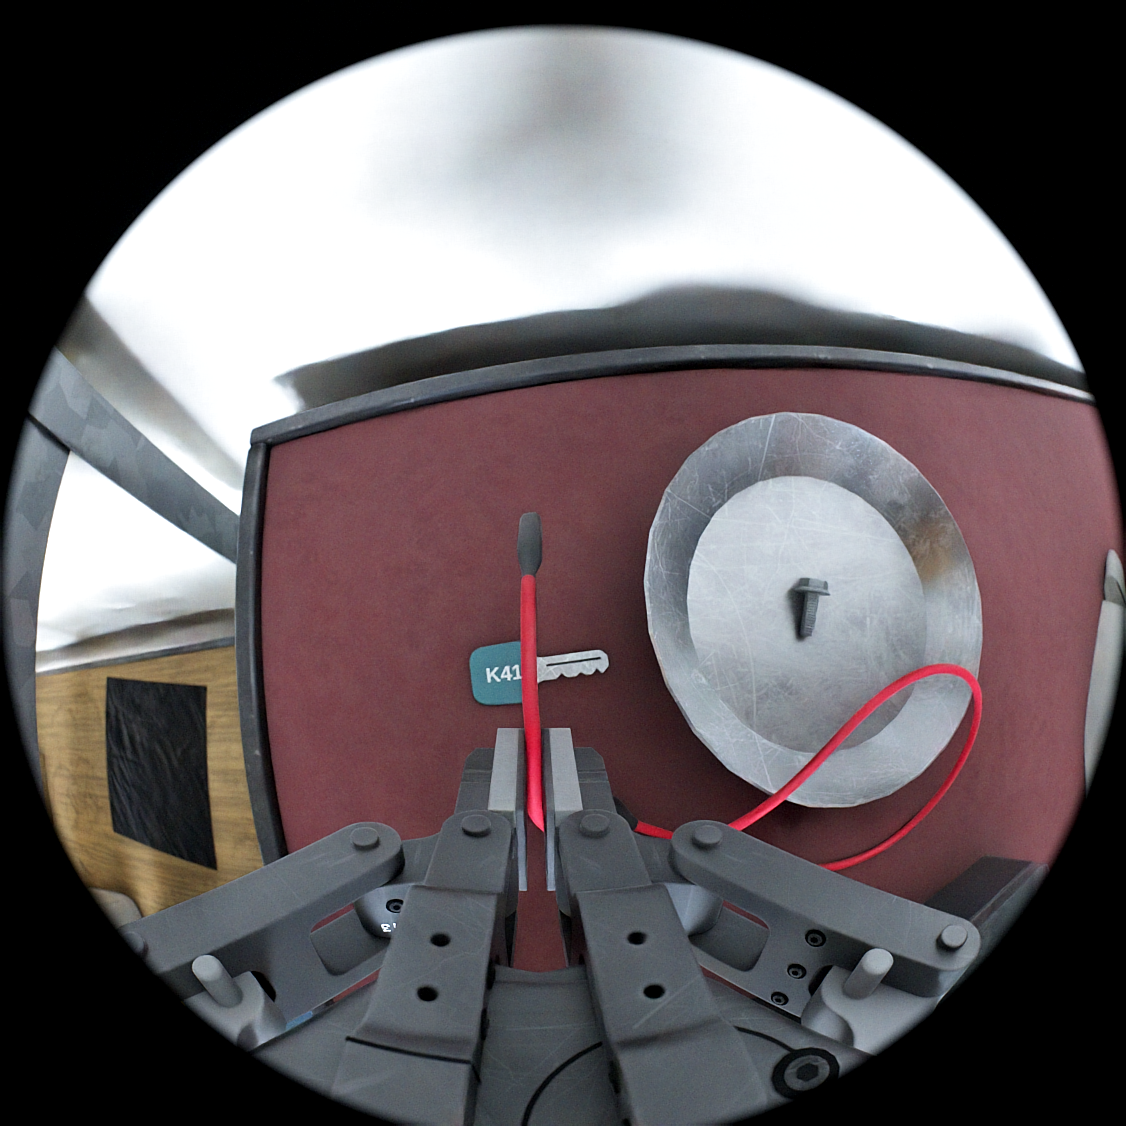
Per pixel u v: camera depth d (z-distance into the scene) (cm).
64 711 49.6
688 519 18.1
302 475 21.4
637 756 18.0
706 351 22.5
